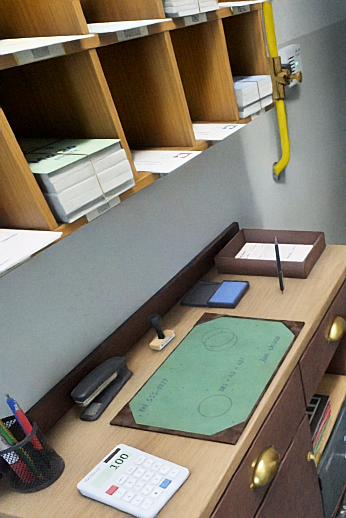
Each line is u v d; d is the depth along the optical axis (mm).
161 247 1100
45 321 833
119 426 851
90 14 743
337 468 1595
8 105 690
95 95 645
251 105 996
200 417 848
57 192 586
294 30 1578
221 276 1245
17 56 519
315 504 1305
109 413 878
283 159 1549
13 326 777
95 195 636
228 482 776
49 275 827
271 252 1306
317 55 1791
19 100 680
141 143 865
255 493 893
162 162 779
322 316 1117
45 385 853
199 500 720
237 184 1379
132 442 819
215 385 911
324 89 1908
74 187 604
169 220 1113
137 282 1041
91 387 846
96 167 635
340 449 1596
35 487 746
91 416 863
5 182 563
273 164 1569
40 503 735
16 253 546
